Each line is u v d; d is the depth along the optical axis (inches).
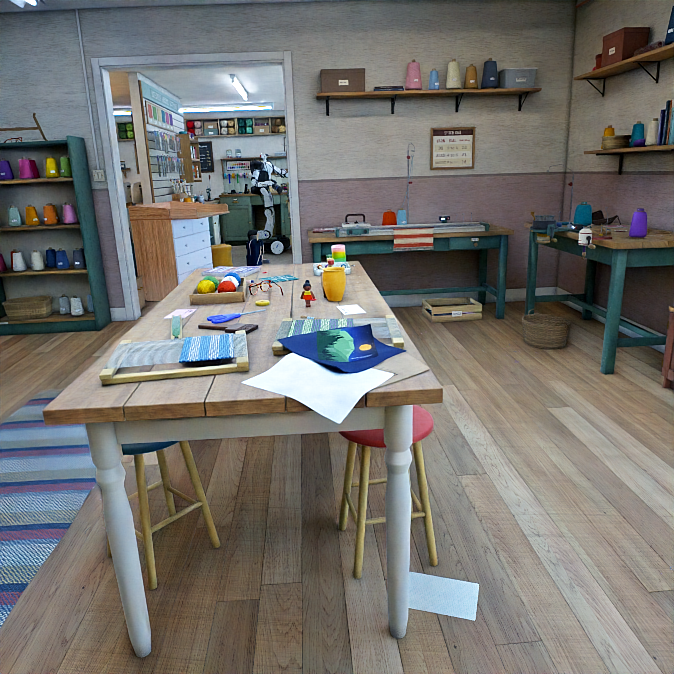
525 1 171.19
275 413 49.22
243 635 58.14
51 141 162.87
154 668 54.33
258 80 262.10
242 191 398.88
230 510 80.34
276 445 99.35
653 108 137.96
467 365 136.24
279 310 74.98
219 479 88.75
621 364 132.81
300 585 65.12
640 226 120.33
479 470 88.59
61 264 174.53
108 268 186.65
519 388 120.87
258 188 338.75
